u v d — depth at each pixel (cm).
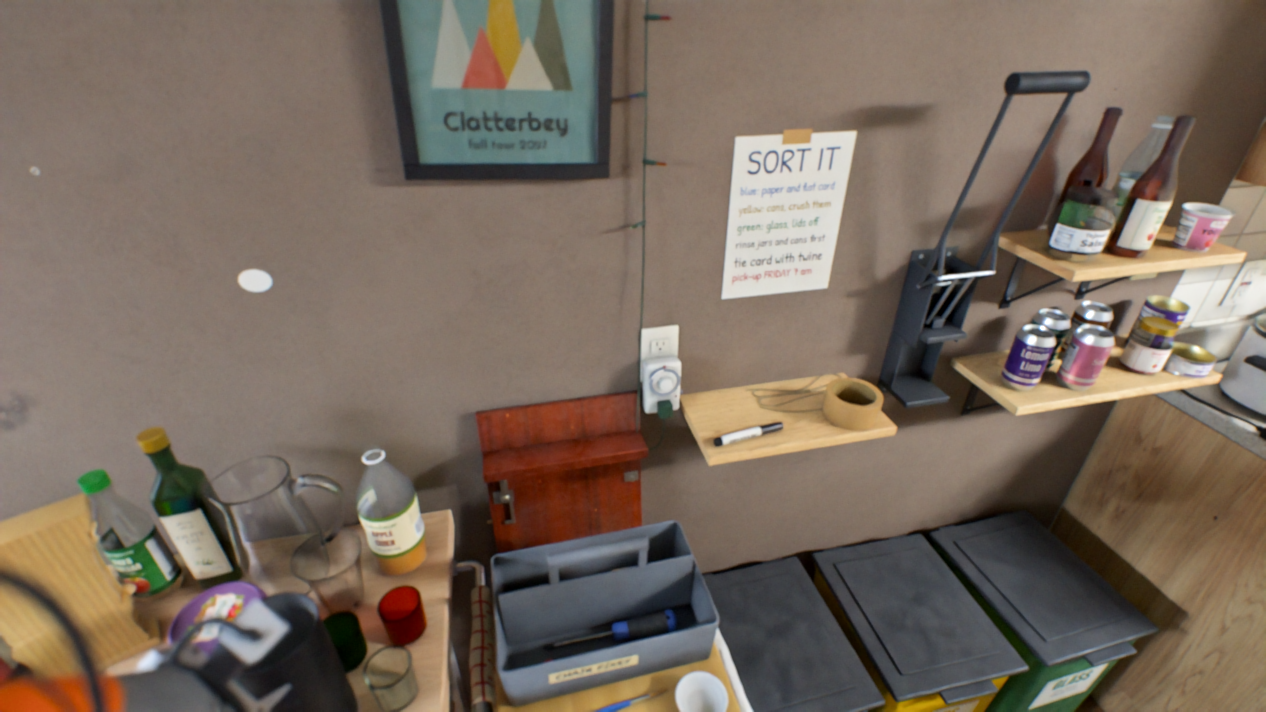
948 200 107.9
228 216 82.0
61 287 81.8
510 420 107.5
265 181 80.9
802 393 116.8
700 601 95.2
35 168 74.2
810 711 113.8
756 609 132.1
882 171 101.8
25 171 74.2
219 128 76.6
